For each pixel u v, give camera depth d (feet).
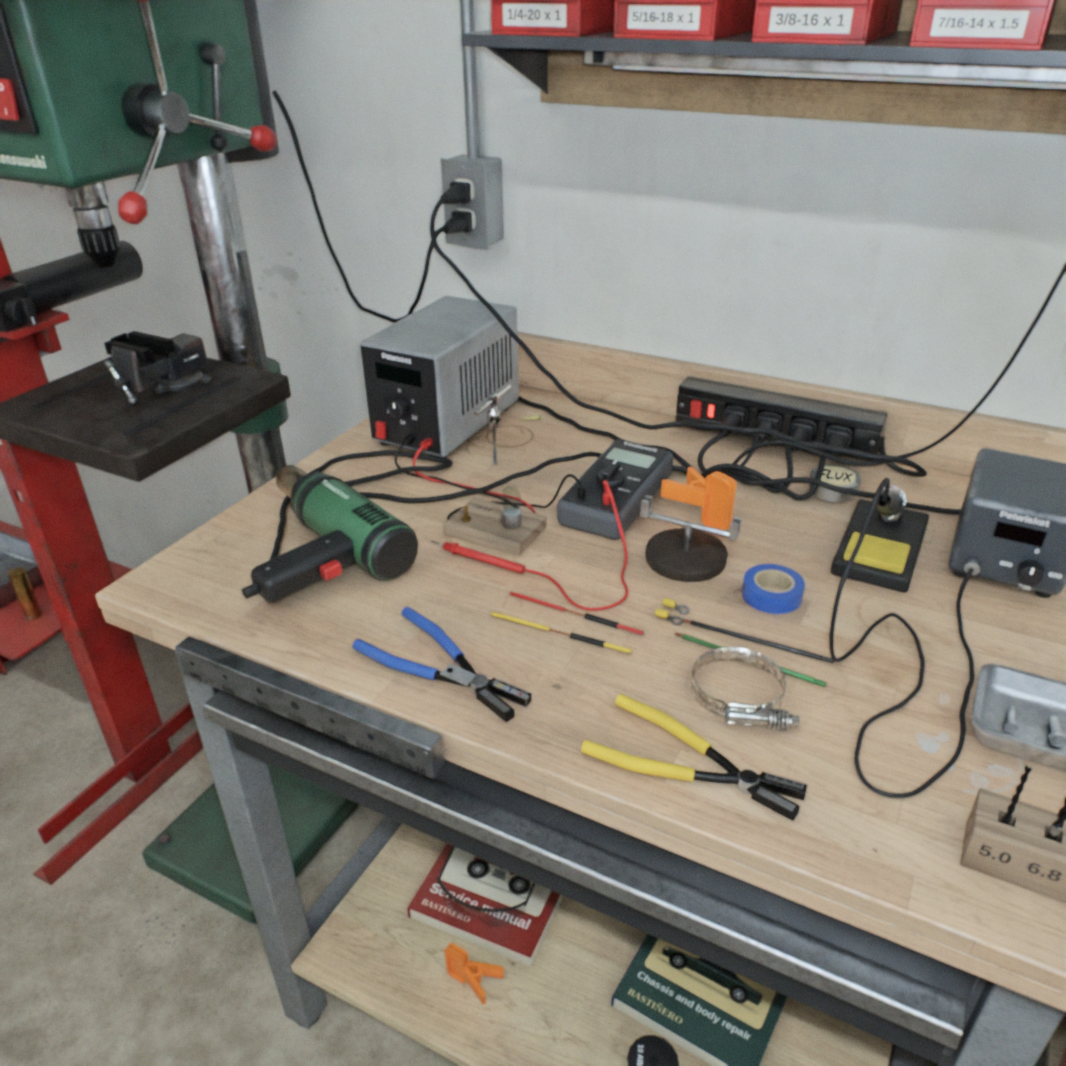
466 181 4.019
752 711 2.501
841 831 2.237
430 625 2.877
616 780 2.383
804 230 3.617
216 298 4.375
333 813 5.775
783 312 3.821
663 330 4.122
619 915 2.870
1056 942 1.982
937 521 3.438
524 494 3.643
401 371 3.709
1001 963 1.988
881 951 2.386
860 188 3.445
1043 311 3.080
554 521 3.468
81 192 3.586
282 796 5.889
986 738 2.429
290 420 5.608
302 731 3.181
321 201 4.662
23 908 5.400
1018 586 3.084
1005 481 3.035
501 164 4.075
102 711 5.860
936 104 3.156
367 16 4.036
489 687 2.655
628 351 4.230
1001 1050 2.360
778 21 2.725
